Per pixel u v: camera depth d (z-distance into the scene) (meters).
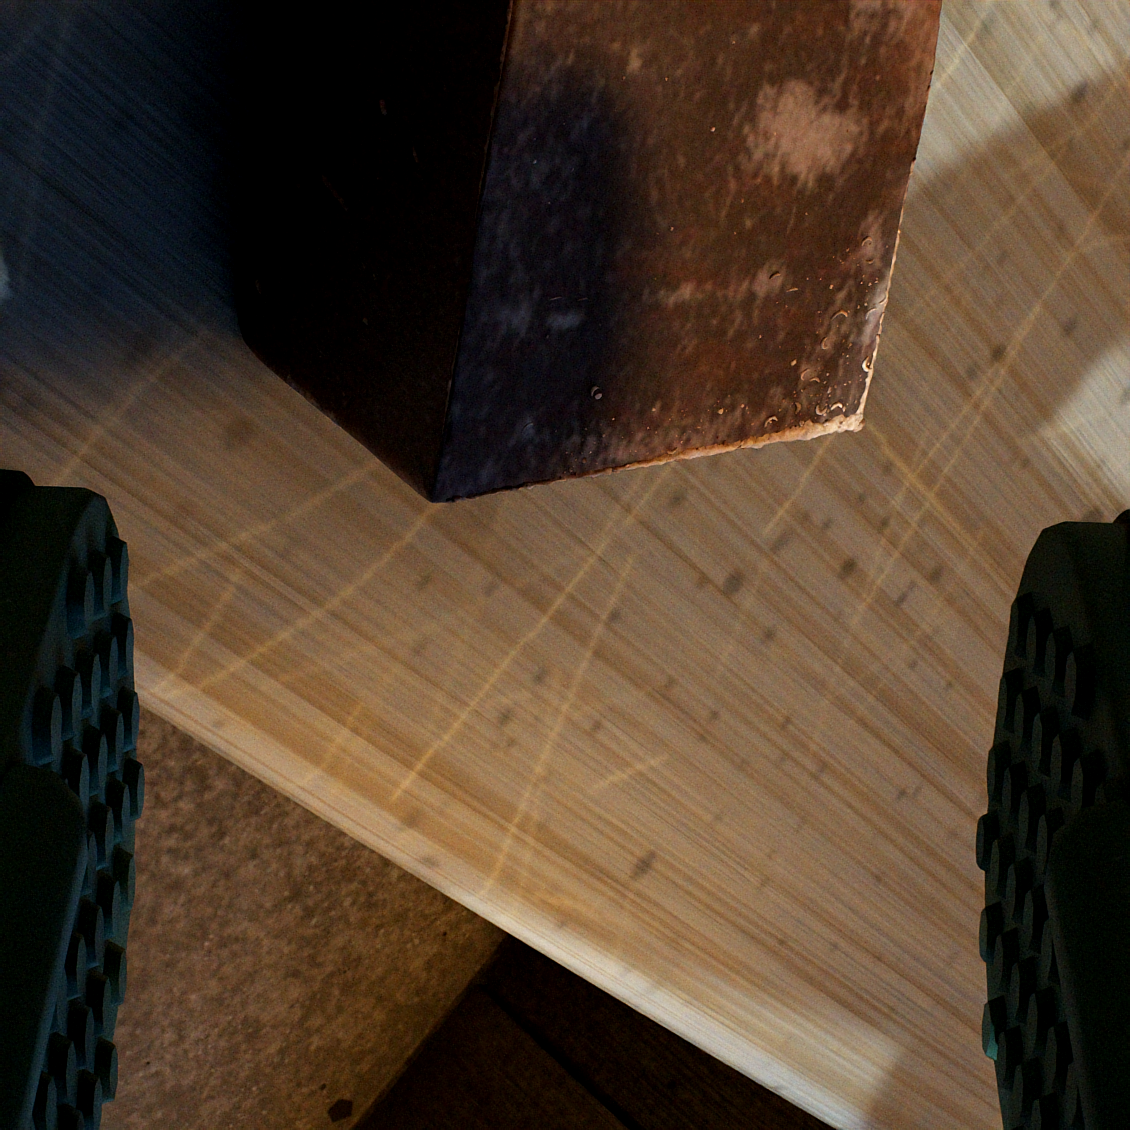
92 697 0.114
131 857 0.126
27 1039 0.090
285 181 0.159
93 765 0.116
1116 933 0.094
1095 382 0.223
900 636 0.223
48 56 0.150
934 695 0.230
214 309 0.166
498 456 0.153
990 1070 0.266
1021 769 0.122
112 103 0.154
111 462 0.166
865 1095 0.254
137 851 1.309
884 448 0.211
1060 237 0.212
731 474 0.201
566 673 0.200
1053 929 0.098
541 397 0.153
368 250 0.153
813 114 0.154
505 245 0.146
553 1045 1.476
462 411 0.150
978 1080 0.266
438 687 0.193
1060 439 0.224
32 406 0.161
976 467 0.219
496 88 0.141
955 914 0.248
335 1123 1.495
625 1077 1.426
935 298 0.206
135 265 0.161
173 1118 1.413
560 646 0.199
